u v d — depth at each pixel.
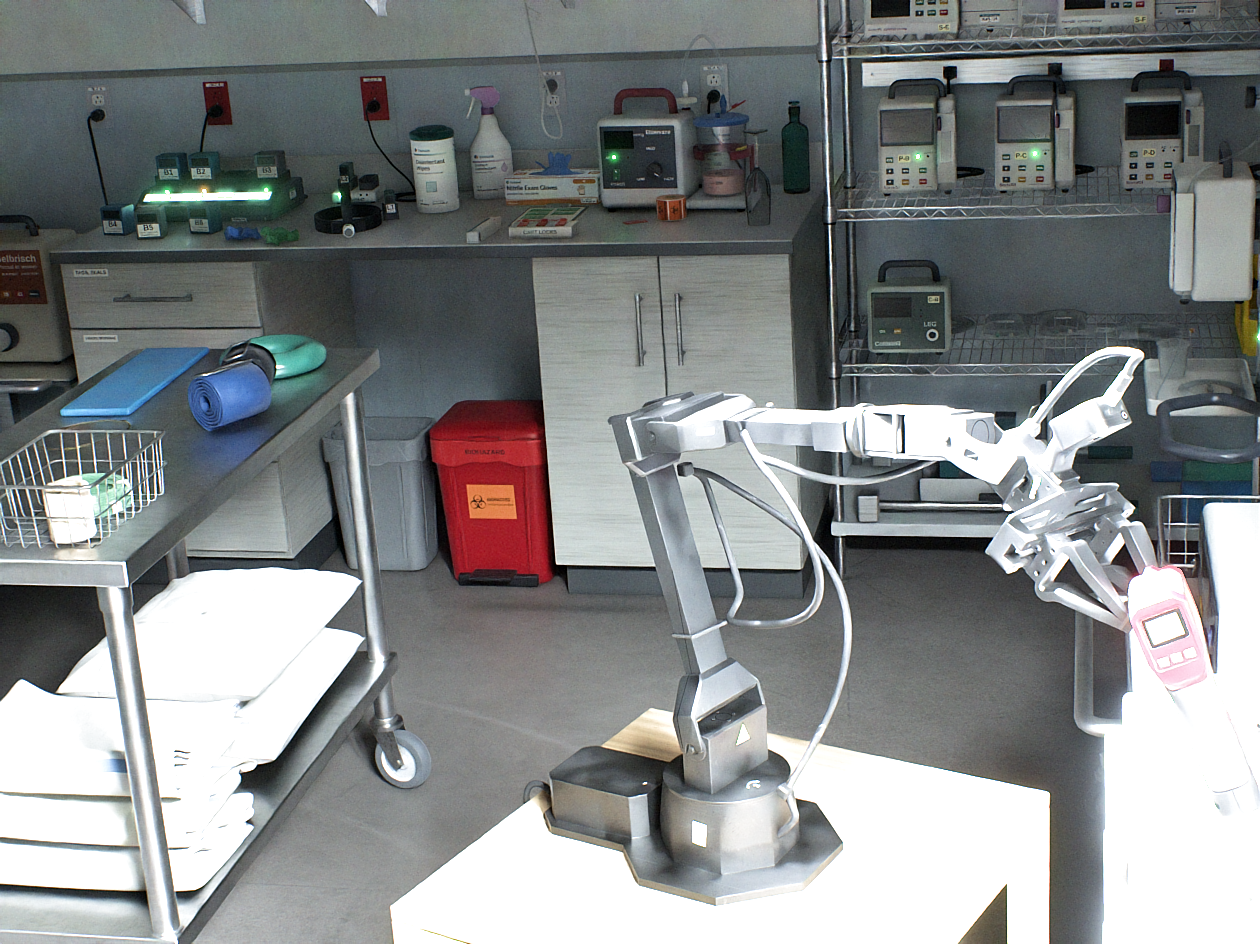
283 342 3.792
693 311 4.631
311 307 5.183
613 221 4.812
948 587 4.896
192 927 3.106
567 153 5.204
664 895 1.909
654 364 4.692
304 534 5.150
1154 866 1.740
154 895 3.047
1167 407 3.081
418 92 5.281
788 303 4.579
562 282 4.673
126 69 5.427
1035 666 4.443
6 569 2.877
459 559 5.095
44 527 2.990
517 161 5.238
